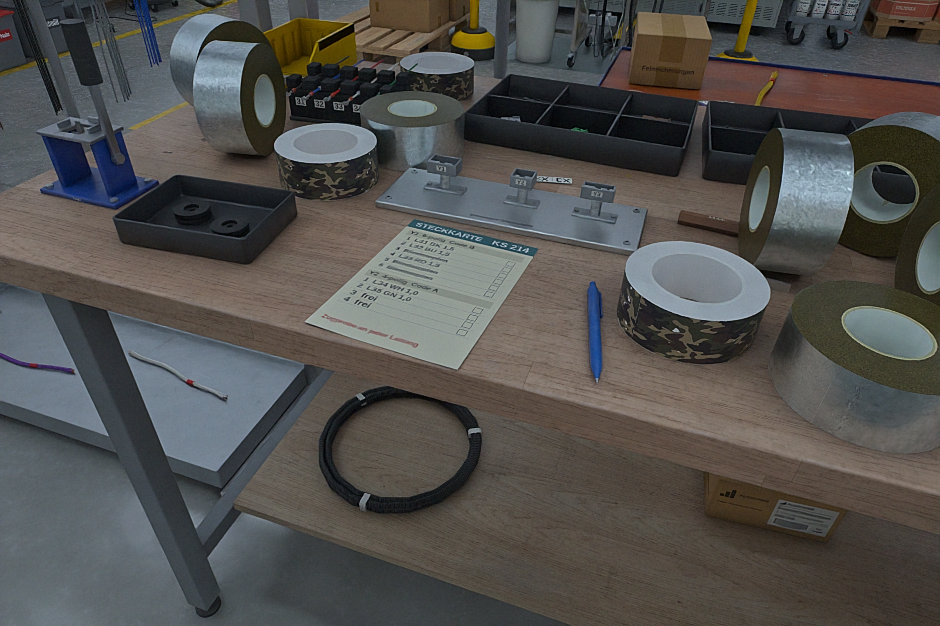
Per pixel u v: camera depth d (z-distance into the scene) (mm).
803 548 1160
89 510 1415
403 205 724
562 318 575
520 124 855
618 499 1235
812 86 1468
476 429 1335
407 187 760
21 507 1417
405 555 1128
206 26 854
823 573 1121
